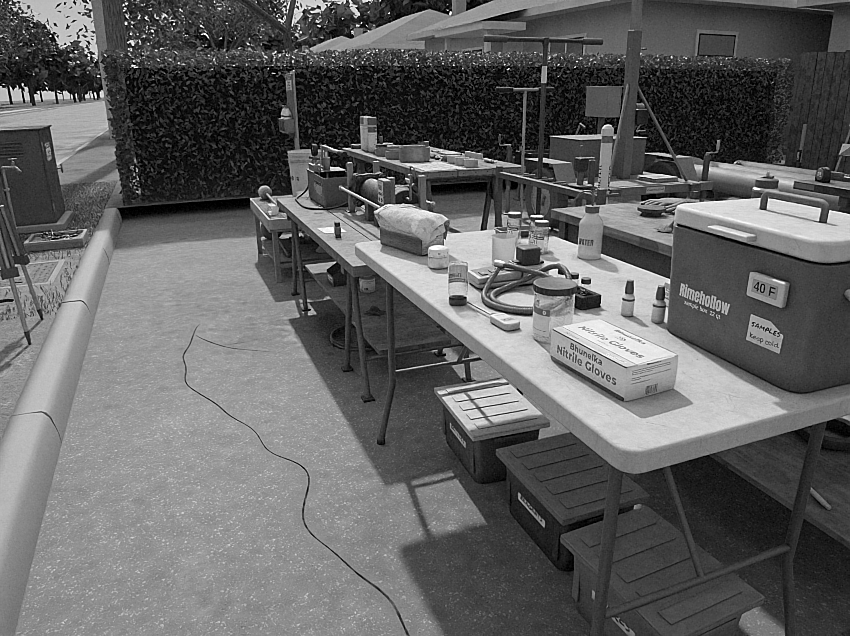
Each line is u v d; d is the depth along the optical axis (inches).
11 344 119.40
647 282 69.32
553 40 122.25
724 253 47.51
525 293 65.99
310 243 196.75
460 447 89.44
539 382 46.11
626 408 42.21
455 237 90.89
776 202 53.02
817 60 357.72
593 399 43.49
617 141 219.25
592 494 68.98
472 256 80.60
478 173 148.42
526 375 47.38
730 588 55.39
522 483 74.26
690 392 44.28
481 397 91.15
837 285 40.88
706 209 49.94
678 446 38.19
